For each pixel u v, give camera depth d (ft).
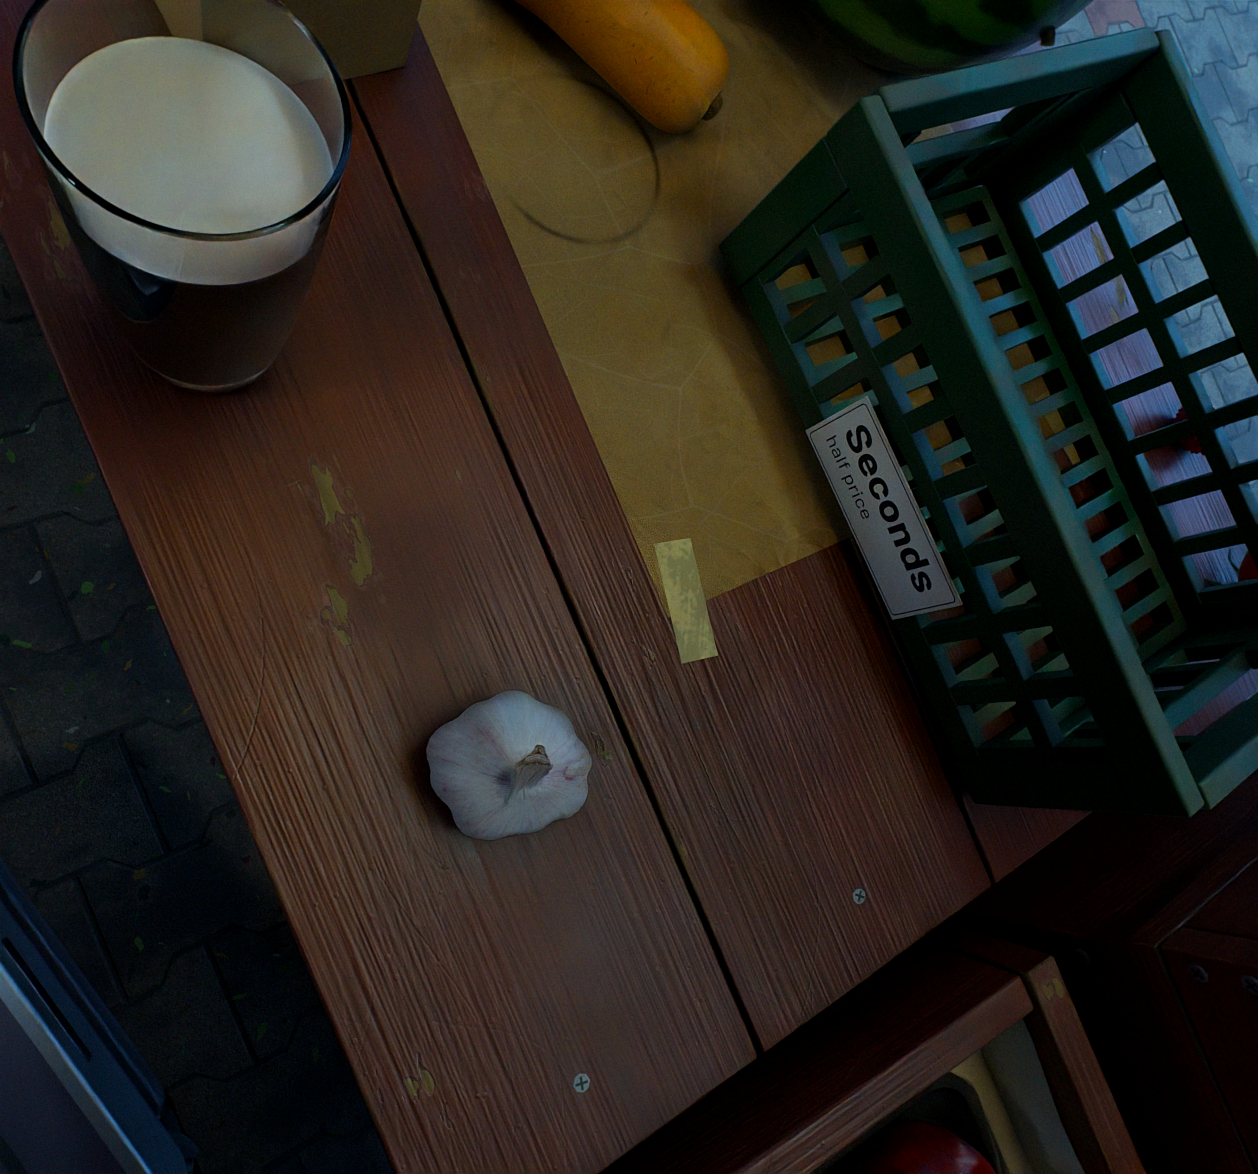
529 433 1.294
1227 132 7.315
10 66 1.116
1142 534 1.683
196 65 0.823
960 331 1.115
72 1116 2.613
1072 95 1.408
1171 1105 1.345
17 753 3.499
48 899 3.454
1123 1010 1.359
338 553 1.165
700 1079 1.227
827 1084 1.223
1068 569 1.118
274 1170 3.580
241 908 3.696
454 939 1.138
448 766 1.065
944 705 1.417
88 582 3.689
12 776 3.479
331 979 1.077
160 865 3.613
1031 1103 1.392
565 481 1.303
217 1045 3.581
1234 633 1.568
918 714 1.468
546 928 1.184
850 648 1.440
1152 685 1.567
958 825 1.461
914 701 1.473
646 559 1.329
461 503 1.239
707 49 1.342
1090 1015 1.422
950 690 1.395
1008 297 1.654
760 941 1.295
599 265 1.385
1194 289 1.459
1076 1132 1.318
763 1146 1.153
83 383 1.086
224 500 1.124
